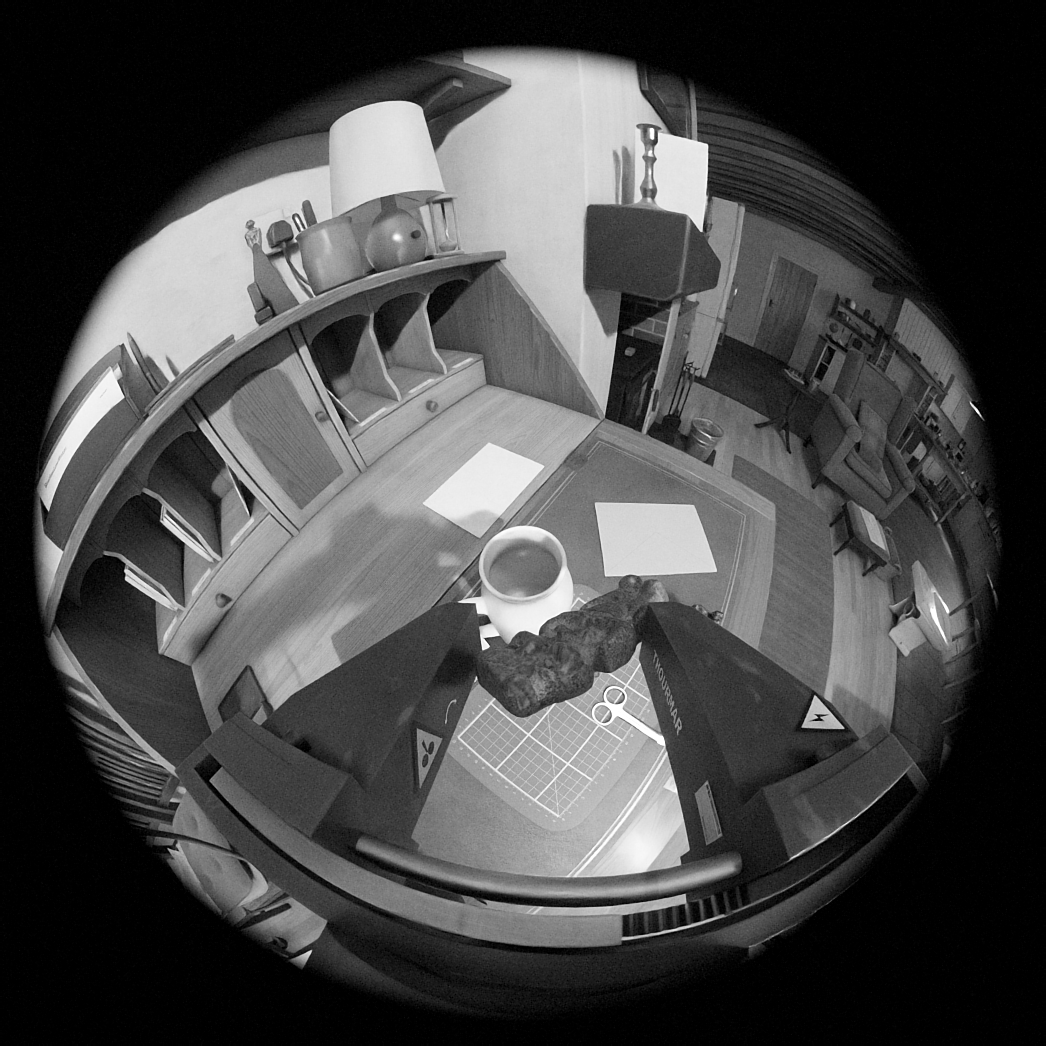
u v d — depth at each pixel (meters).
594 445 0.465
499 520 0.384
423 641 0.075
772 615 0.944
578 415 0.521
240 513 0.329
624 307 1.133
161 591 0.195
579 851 0.156
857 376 0.836
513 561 0.275
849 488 1.097
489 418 0.529
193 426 0.179
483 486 0.419
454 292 0.456
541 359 0.485
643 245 0.273
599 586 0.322
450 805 0.191
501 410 0.543
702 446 1.419
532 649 0.083
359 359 0.425
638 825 0.166
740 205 0.713
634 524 0.366
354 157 0.107
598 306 0.471
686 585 0.313
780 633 0.889
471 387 0.583
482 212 0.343
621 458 0.445
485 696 0.257
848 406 1.085
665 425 1.521
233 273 0.178
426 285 0.350
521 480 0.422
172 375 0.185
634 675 0.258
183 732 0.136
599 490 0.406
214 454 0.315
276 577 0.346
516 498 0.405
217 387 0.187
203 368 0.134
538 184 0.253
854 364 0.824
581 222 0.293
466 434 0.502
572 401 0.519
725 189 1.104
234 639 0.283
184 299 0.128
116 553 0.111
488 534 0.372
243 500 0.312
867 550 0.836
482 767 0.214
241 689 0.238
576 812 0.182
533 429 0.499
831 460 1.123
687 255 0.254
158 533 0.234
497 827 0.177
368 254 0.283
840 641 0.781
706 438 1.359
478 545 0.363
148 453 0.131
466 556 0.355
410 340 0.478
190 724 0.159
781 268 1.954
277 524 0.354
